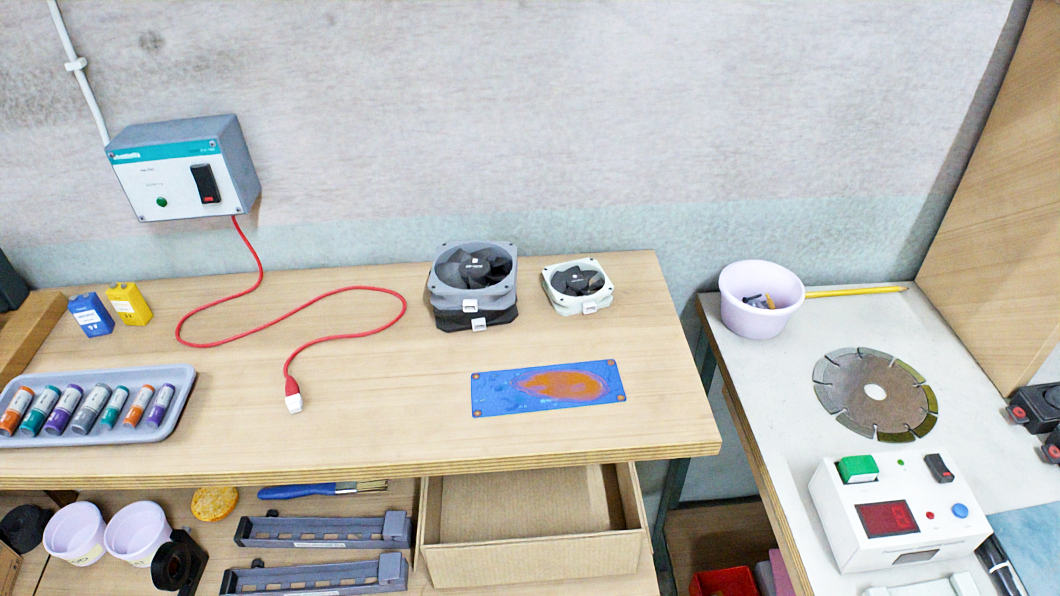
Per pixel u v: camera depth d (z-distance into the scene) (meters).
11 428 0.448
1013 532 0.446
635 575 0.735
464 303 0.527
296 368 0.516
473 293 0.526
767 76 0.522
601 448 0.451
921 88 0.537
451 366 0.517
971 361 0.594
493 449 0.451
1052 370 0.581
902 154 0.587
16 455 0.441
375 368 0.516
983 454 0.507
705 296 0.676
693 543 0.962
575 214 0.609
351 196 0.574
